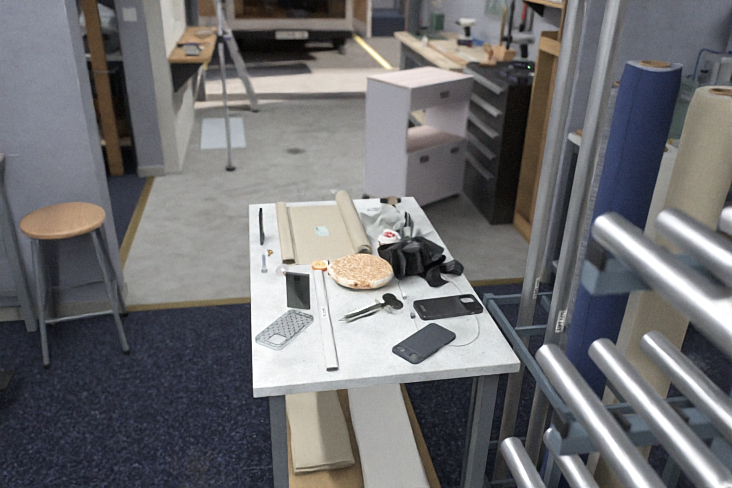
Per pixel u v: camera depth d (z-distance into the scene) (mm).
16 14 2450
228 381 2645
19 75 2549
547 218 1479
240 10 9563
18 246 2867
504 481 1778
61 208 2686
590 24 2874
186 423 2414
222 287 3344
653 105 1032
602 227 709
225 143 5616
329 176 4915
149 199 4414
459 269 1764
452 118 4382
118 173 4817
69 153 2722
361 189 4678
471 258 3710
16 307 2990
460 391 2620
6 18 2450
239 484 2153
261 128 6079
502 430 1785
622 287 683
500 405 2547
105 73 4483
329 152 5456
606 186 1129
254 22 9194
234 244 3807
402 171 4064
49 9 2462
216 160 5199
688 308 570
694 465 704
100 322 3021
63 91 2606
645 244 649
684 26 2959
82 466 2210
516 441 1050
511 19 4580
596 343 906
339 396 2246
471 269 3587
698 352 2908
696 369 849
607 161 1122
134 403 2509
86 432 2359
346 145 5648
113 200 4383
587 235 1514
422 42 5499
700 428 811
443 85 3988
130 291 3286
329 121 6361
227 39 4554
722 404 788
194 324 3023
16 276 2804
